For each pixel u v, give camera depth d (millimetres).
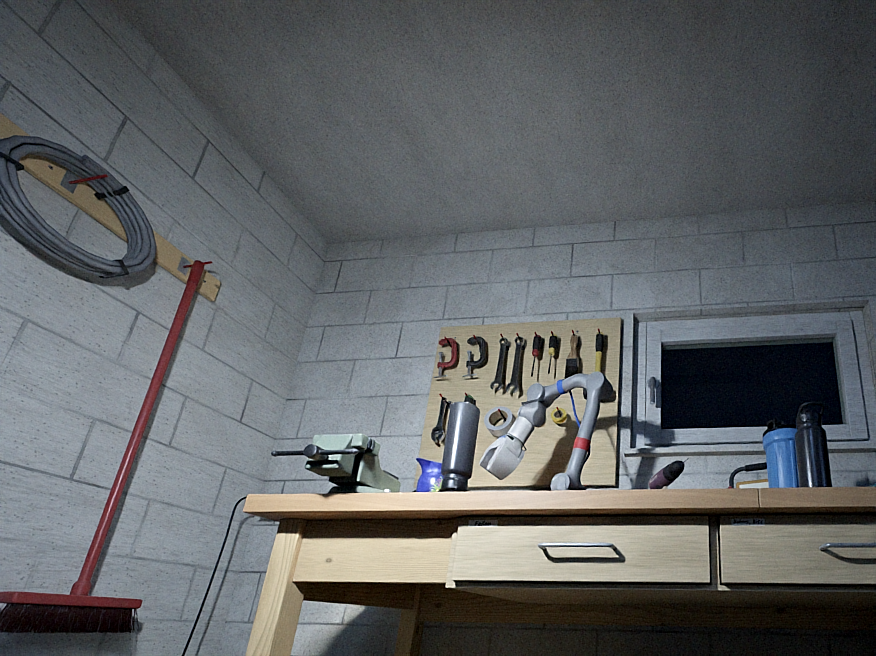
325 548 1043
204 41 1450
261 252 1846
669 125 1661
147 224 1343
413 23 1396
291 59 1491
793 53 1448
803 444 1029
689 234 1988
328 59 1489
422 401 1881
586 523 959
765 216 1972
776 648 1458
